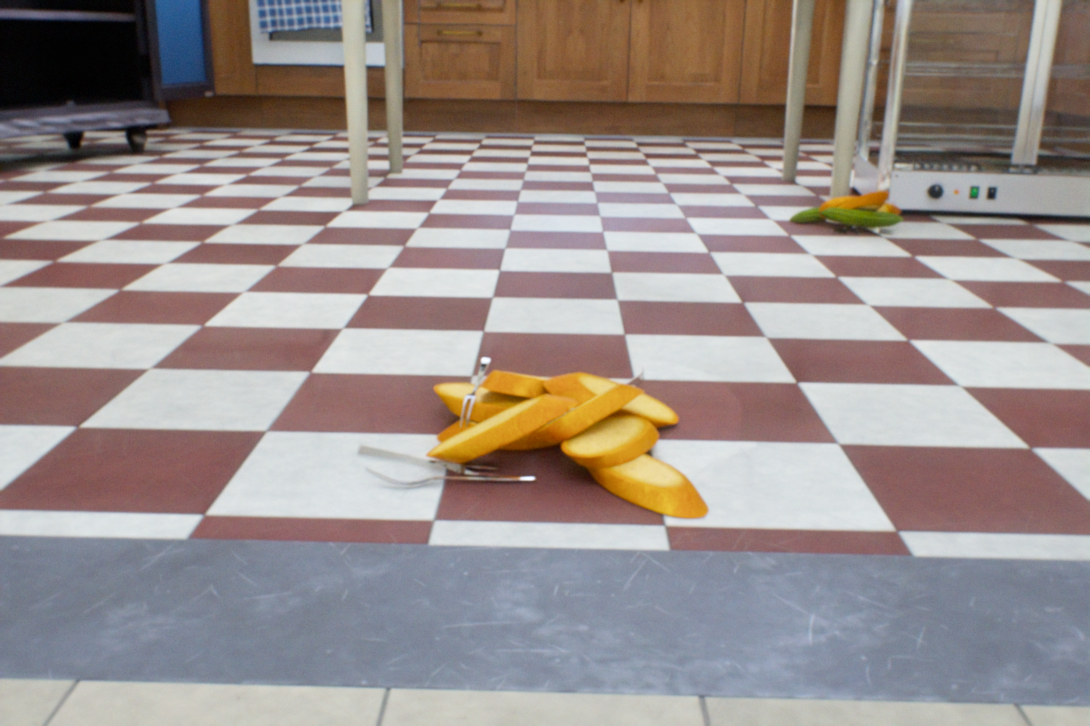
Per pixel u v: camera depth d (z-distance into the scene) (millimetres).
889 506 951
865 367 1354
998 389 1276
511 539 877
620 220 2398
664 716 652
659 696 672
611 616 763
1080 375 1336
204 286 1719
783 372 1327
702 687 682
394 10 2972
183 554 842
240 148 3709
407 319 1543
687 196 2777
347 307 1603
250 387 1238
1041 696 679
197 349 1381
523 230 2255
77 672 686
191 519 903
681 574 825
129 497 943
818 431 1131
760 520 919
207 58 3716
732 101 4193
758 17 4095
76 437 1079
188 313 1554
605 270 1886
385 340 1435
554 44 4141
